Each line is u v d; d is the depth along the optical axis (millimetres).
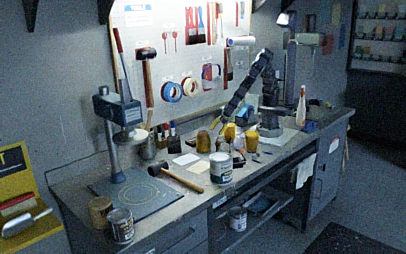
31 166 1415
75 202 1344
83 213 1267
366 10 3411
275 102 1826
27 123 1357
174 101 1815
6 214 1324
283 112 1776
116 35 1252
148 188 1411
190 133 2036
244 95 1569
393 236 2256
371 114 3728
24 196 1362
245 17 2166
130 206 1285
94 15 1450
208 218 1417
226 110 1620
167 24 1725
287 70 1758
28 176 1400
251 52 2350
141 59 1609
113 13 1487
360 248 2155
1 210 1287
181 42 1826
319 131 1979
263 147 1791
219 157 1434
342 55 3557
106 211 1152
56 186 1475
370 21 3416
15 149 1331
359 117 3850
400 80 3378
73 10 1375
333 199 2668
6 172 1325
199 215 1362
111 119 1240
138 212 1244
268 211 2147
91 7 1429
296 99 2653
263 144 1827
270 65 1732
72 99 1479
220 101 2199
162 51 1748
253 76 1532
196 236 1385
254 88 2488
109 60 1564
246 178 1501
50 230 1230
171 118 1919
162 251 1201
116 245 1085
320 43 2083
